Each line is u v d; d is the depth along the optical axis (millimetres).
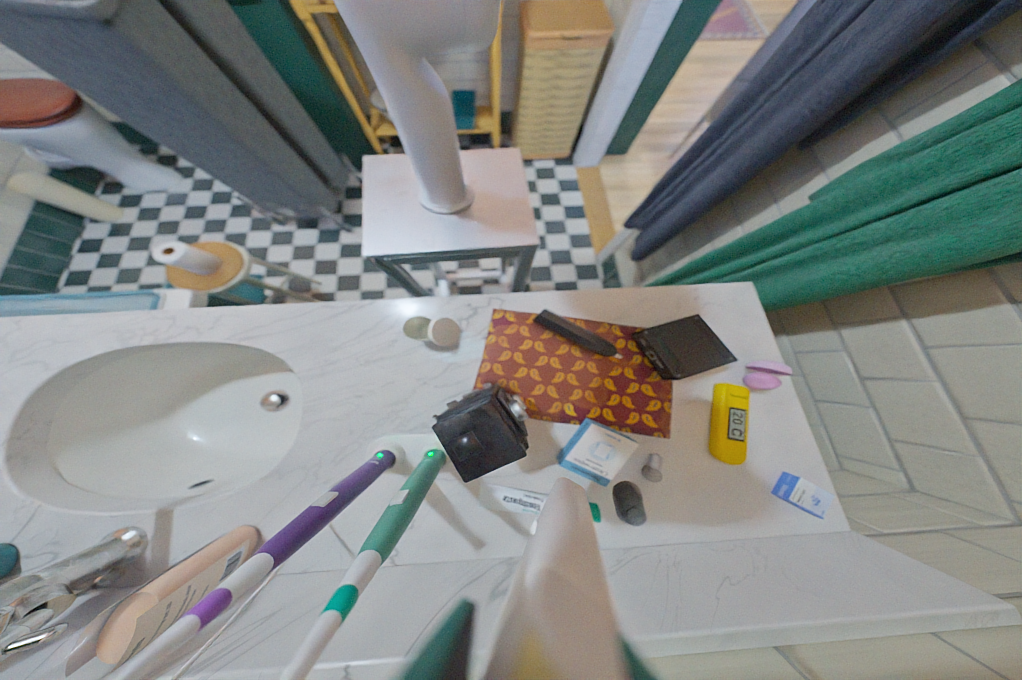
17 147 1170
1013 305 287
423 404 311
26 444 307
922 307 347
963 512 318
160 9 583
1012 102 217
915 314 353
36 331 329
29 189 1165
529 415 307
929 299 341
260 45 908
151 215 1366
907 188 278
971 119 236
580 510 98
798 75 354
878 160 301
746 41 1828
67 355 321
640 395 315
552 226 1381
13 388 309
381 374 320
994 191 227
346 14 203
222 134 777
